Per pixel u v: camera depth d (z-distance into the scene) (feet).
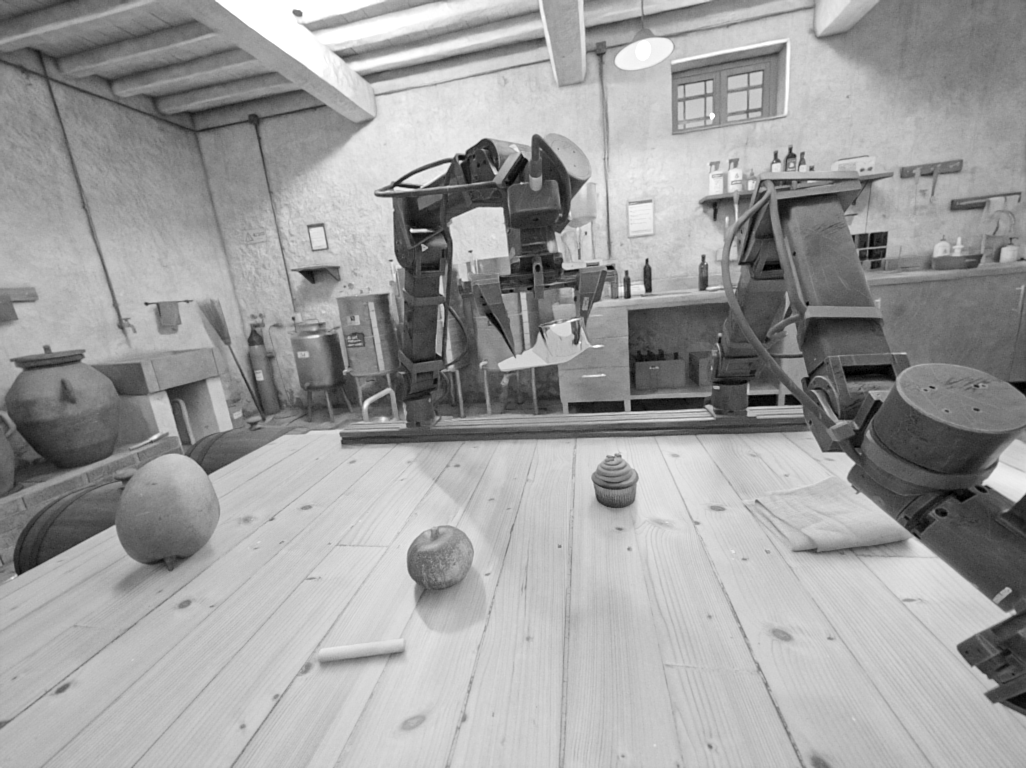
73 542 3.221
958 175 9.193
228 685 1.105
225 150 12.175
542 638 1.157
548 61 10.125
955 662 0.981
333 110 11.336
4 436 6.875
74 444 7.751
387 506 1.963
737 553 1.419
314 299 12.787
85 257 9.381
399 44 9.747
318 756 0.911
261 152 11.911
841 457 2.012
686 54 9.583
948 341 8.335
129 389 9.169
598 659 1.077
